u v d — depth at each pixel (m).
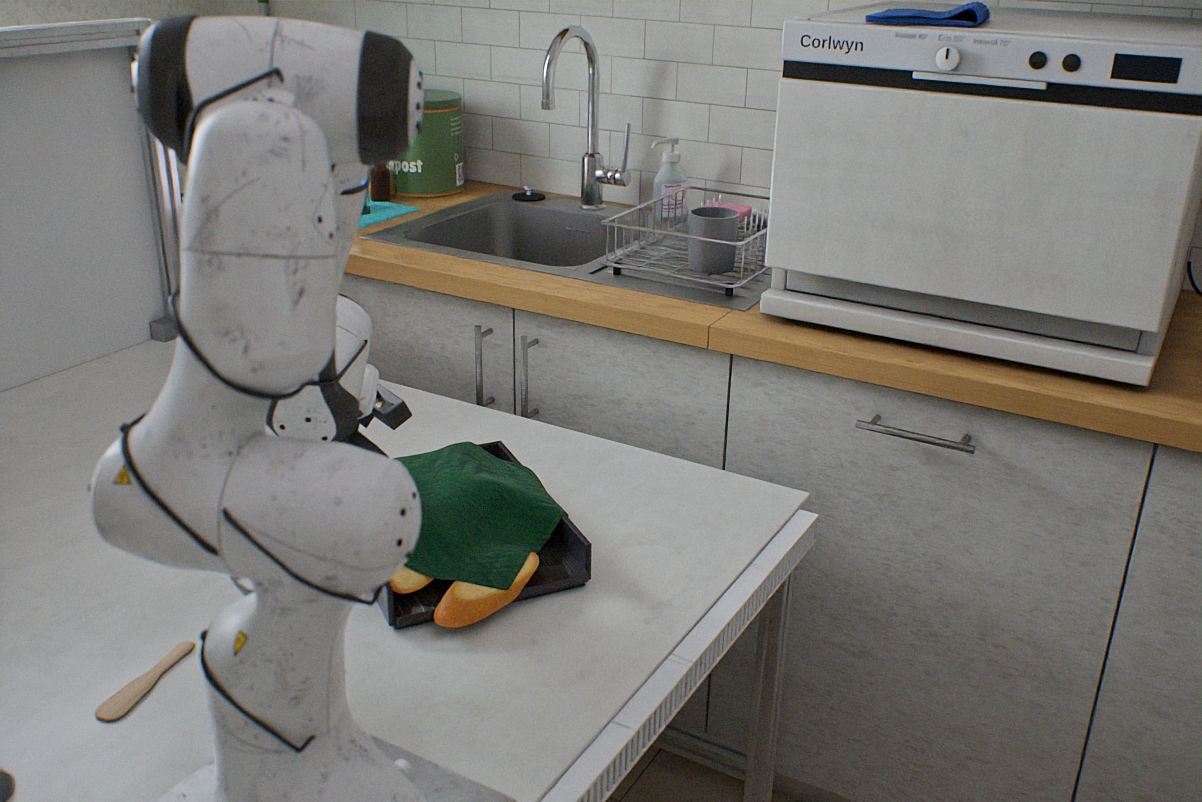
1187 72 1.346
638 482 1.665
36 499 1.577
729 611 1.367
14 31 1.762
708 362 1.760
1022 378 1.543
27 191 1.880
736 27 2.167
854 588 1.768
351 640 1.291
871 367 1.605
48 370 1.986
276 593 0.833
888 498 1.686
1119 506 1.521
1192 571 1.503
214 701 0.896
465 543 1.387
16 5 2.334
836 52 1.540
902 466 1.658
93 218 1.999
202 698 1.191
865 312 1.649
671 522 1.558
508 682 1.227
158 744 1.125
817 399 1.689
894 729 1.820
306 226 0.802
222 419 0.828
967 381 1.543
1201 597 1.509
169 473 0.822
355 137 0.875
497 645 1.289
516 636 1.305
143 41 0.852
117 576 1.402
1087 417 1.480
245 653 0.861
